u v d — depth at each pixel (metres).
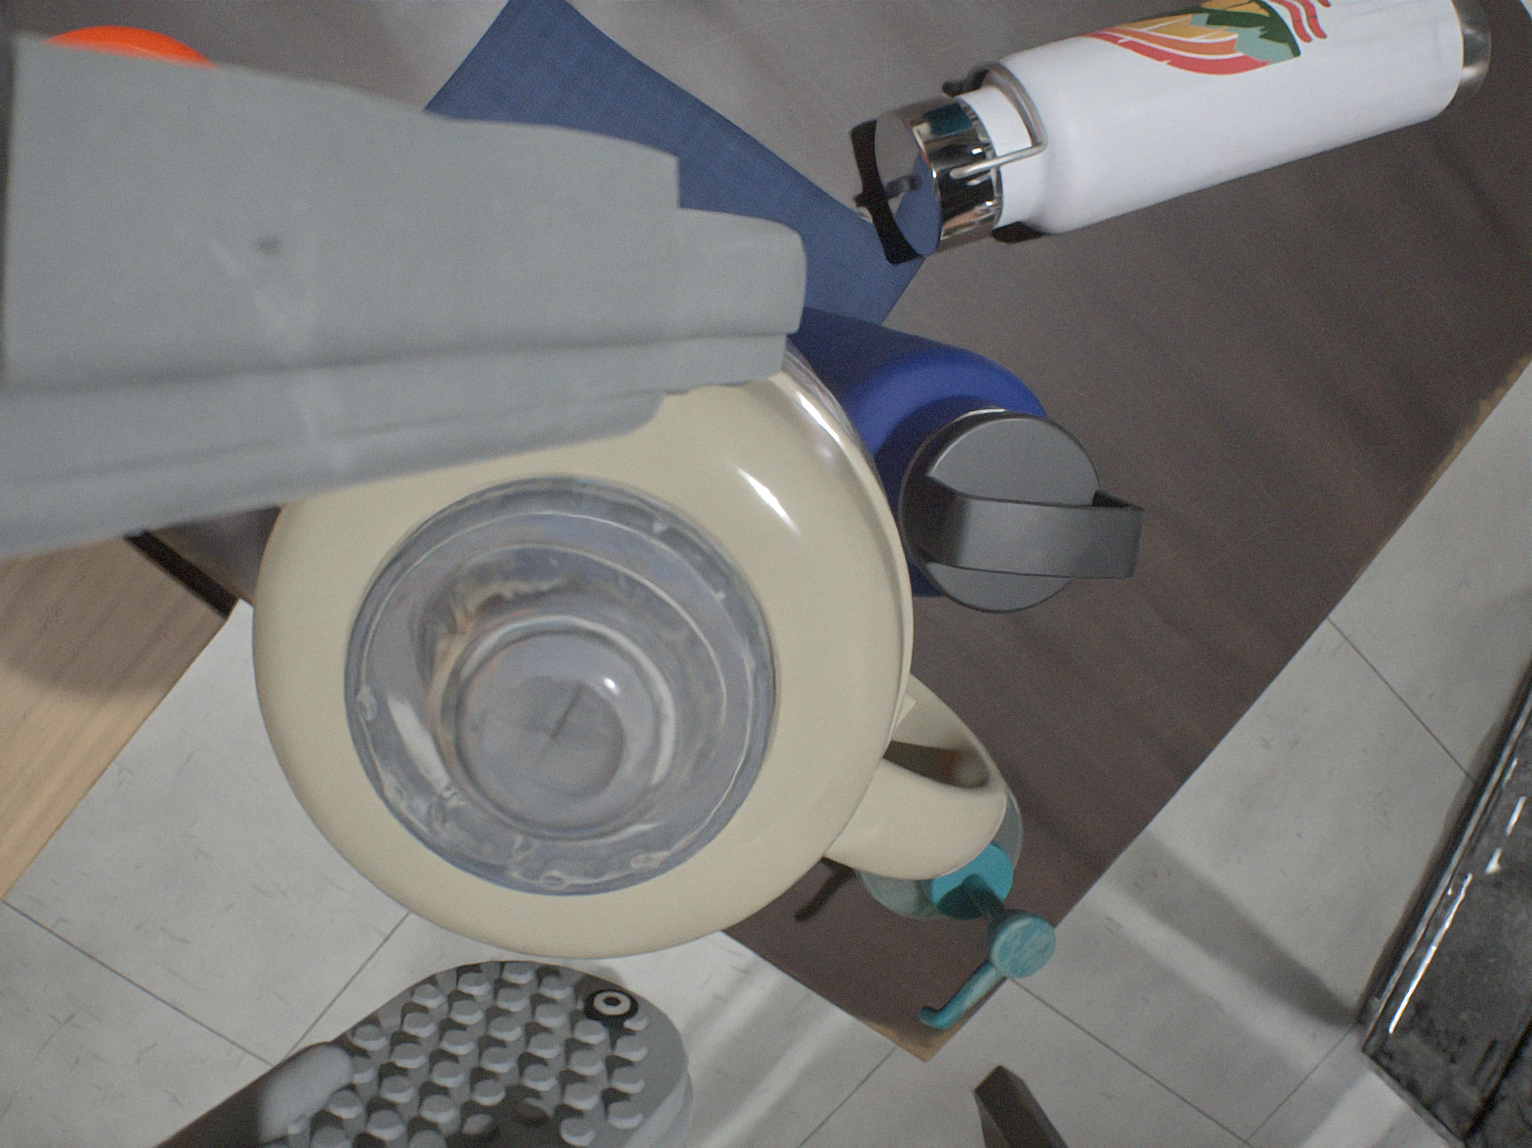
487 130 0.057
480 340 0.060
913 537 0.320
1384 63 0.487
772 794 0.115
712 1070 1.554
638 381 0.075
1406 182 0.583
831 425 0.124
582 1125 0.102
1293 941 1.700
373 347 0.053
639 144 0.507
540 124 0.498
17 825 0.593
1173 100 0.472
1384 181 0.580
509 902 0.118
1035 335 0.564
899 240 0.540
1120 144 0.472
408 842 0.116
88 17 0.451
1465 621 1.621
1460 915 1.648
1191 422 0.591
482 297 0.059
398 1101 0.102
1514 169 0.594
